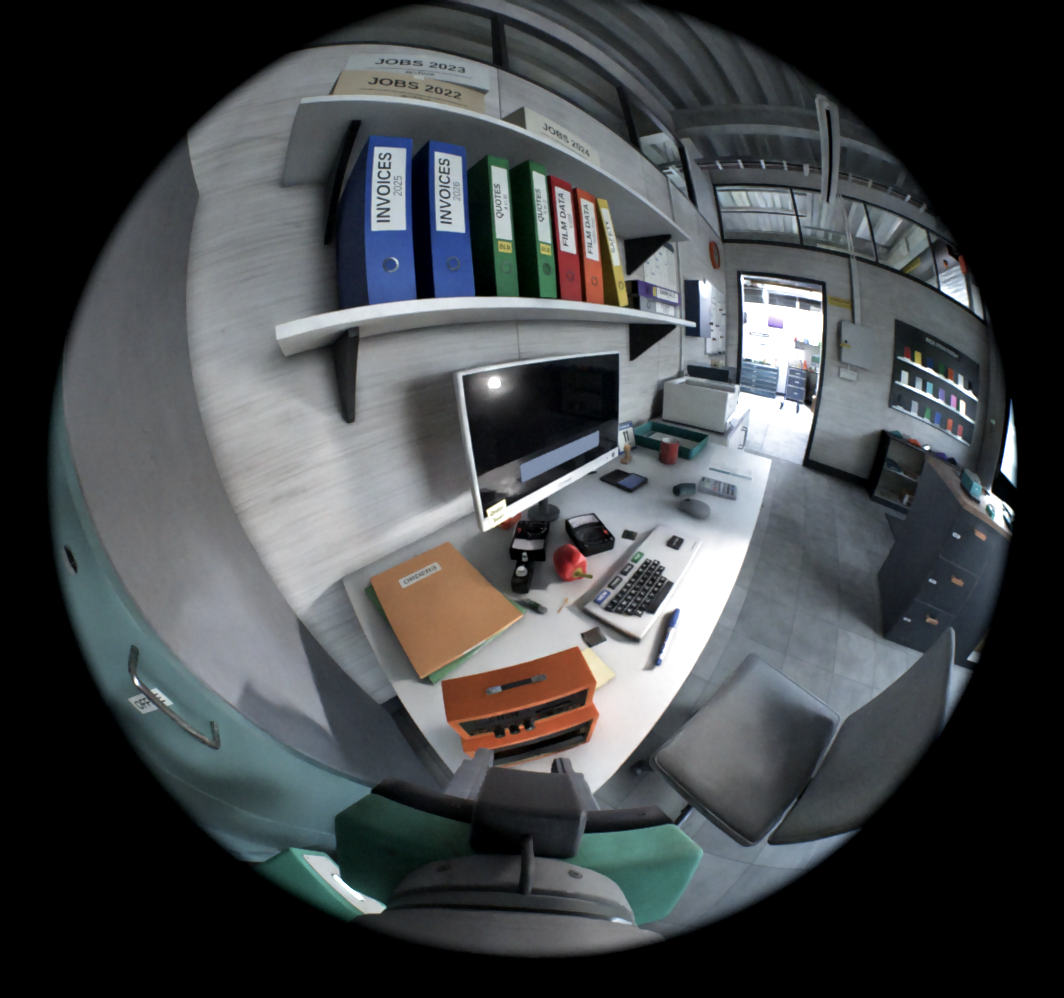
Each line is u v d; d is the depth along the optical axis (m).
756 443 3.204
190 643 0.126
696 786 0.326
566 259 0.541
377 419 0.656
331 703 0.437
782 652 0.902
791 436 3.389
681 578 0.604
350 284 0.387
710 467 1.101
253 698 0.187
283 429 0.498
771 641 0.980
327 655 0.651
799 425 3.864
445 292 0.398
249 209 0.242
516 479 0.659
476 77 0.201
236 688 0.165
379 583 0.641
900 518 1.303
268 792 0.123
